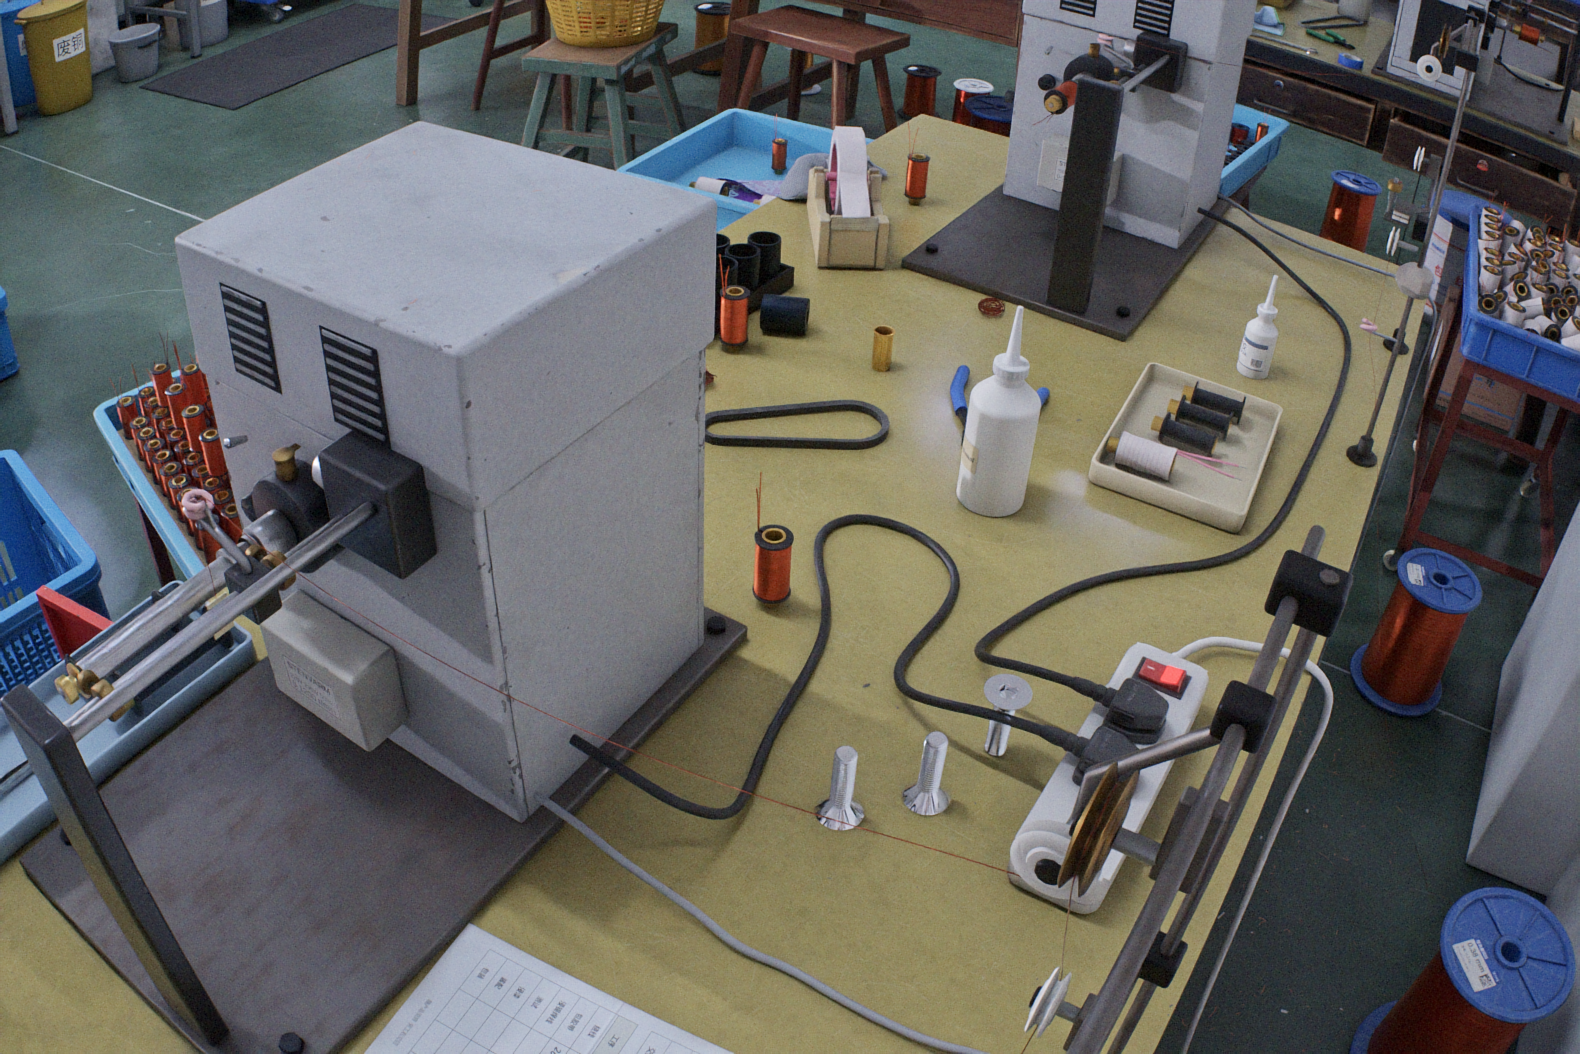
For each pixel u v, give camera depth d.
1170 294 1.356
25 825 0.676
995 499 1.005
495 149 0.722
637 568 0.750
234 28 4.803
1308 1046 1.430
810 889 0.723
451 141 0.732
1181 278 1.391
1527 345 1.841
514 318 0.561
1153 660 0.837
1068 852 0.283
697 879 0.724
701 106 3.934
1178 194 1.390
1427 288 0.991
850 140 1.334
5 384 2.505
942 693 0.857
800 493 1.028
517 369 0.574
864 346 1.220
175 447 1.360
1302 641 0.338
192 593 0.605
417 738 0.752
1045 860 0.327
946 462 1.073
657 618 0.795
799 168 1.497
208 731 0.767
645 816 0.759
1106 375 1.205
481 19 4.050
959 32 2.855
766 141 2.219
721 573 0.945
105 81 4.304
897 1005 0.661
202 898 0.662
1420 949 1.544
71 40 3.884
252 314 0.611
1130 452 1.058
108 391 2.493
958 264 1.350
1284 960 1.542
